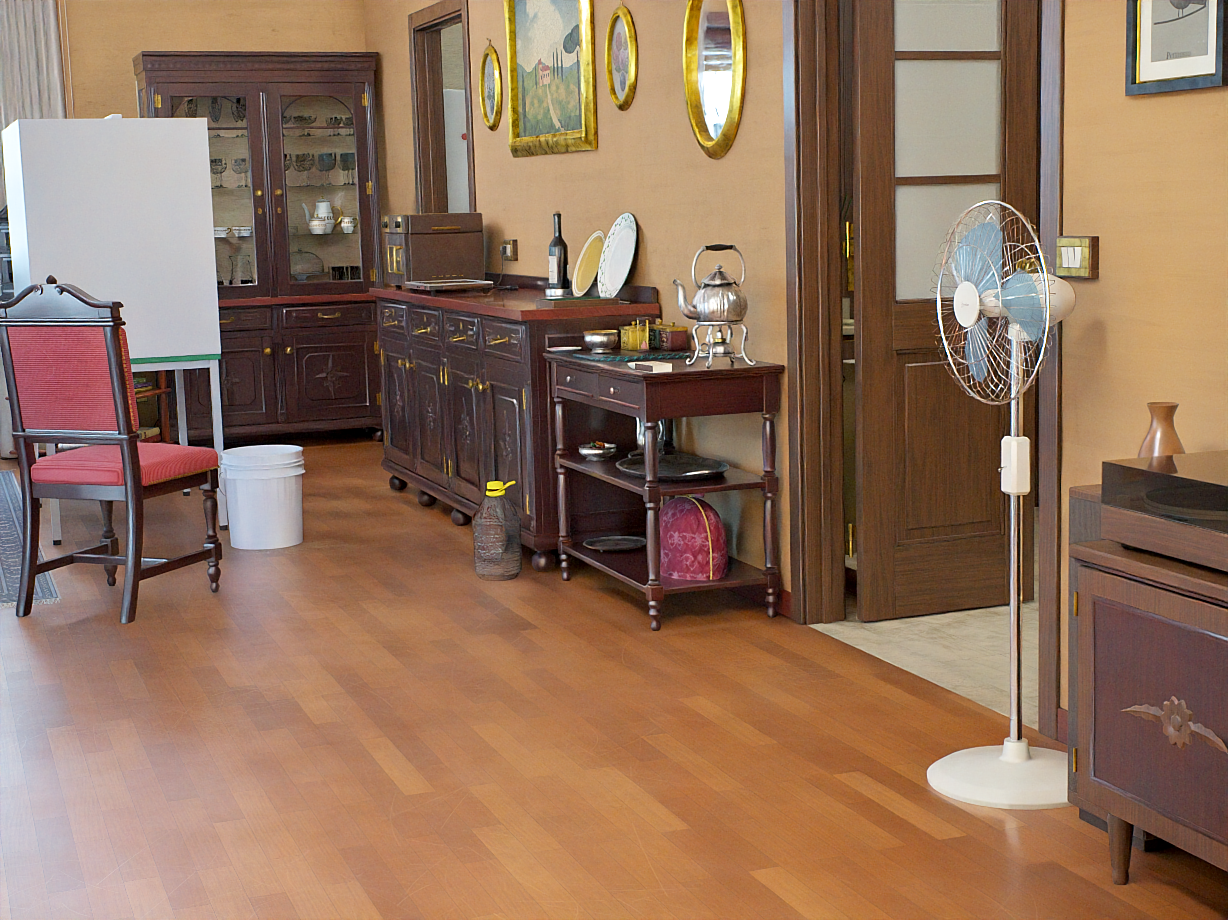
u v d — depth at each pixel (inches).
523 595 233.19
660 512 220.92
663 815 148.52
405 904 131.27
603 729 173.10
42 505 317.22
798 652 200.14
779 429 215.76
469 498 274.14
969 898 129.47
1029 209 214.13
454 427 279.87
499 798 153.94
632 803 151.68
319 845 143.93
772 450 213.95
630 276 257.51
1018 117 212.07
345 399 386.14
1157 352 148.45
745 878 134.35
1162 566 120.98
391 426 318.92
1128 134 149.90
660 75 241.76
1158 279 147.64
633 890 132.63
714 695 183.81
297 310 380.04
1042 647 166.26
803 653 199.65
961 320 148.25
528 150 292.47
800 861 137.46
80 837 147.56
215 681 195.03
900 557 213.05
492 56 307.28
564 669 195.70
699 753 164.78
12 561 265.41
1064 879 132.58
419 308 293.41
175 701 187.56
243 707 184.50
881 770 158.53
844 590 214.32
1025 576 220.05
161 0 379.28
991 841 140.63
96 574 255.00
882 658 196.34
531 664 198.23
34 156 270.06
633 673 193.23
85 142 272.38
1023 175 213.26
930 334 211.04
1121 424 153.63
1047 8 158.23
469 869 137.76
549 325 241.77
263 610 228.90
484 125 317.64
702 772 159.32
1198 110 141.62
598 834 144.52
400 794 155.76
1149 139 147.42
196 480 235.78
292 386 381.58
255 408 379.77
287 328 383.86
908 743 166.07
